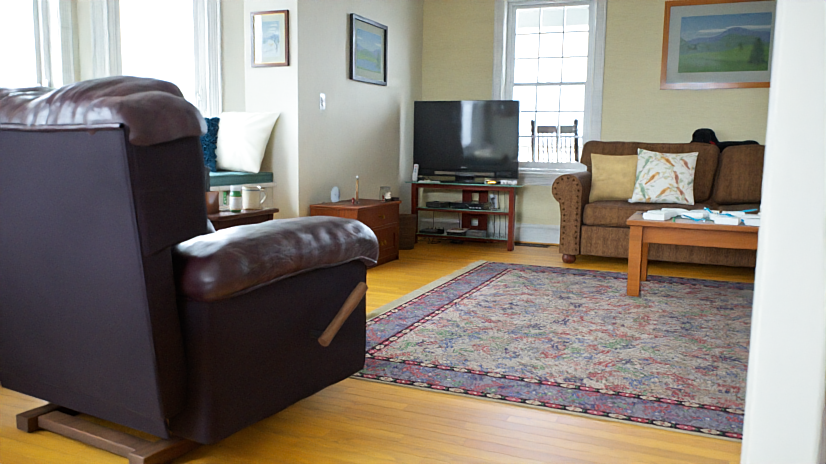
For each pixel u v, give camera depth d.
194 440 1.760
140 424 1.764
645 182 5.081
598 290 4.153
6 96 1.788
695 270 4.930
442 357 2.789
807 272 1.031
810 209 1.020
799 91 1.009
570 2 5.931
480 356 2.811
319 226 2.043
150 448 1.819
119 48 4.452
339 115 5.040
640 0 5.600
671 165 5.040
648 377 2.583
